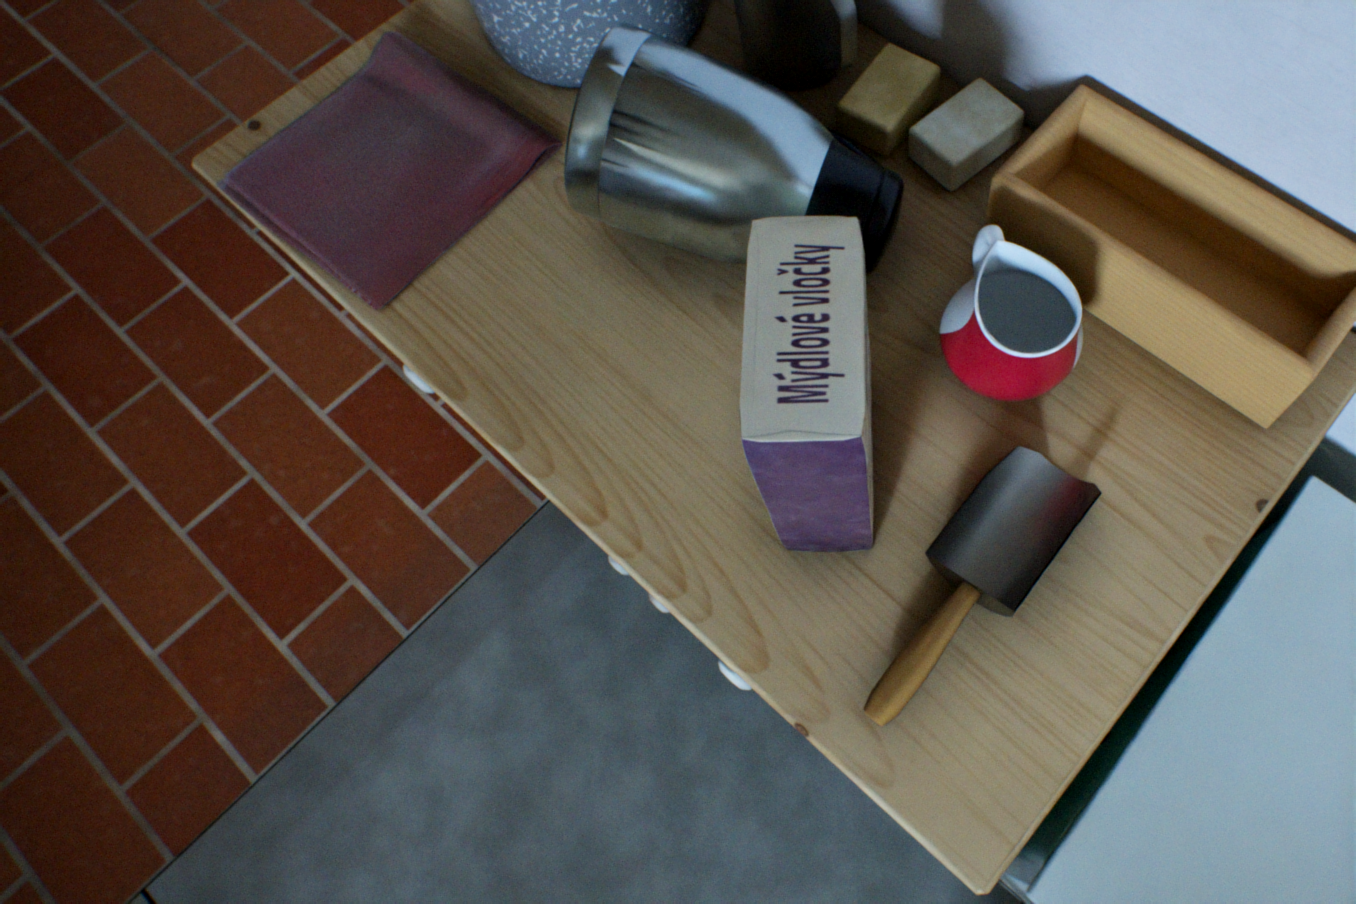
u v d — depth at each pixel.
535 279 0.656
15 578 1.471
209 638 1.426
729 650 0.550
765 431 0.403
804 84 0.711
